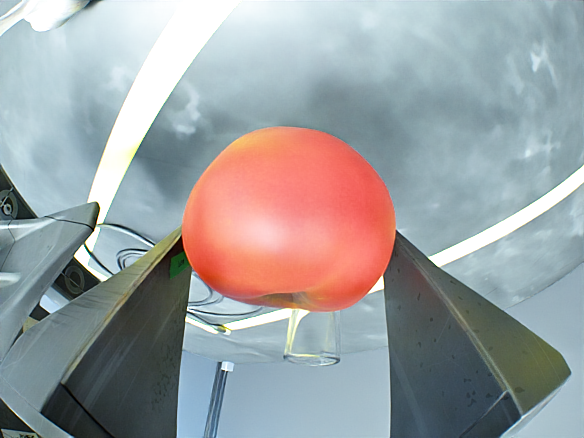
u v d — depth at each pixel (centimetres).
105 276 39.5
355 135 15.9
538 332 25.9
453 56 11.1
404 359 6.7
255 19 11.5
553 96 10.3
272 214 5.9
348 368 52.0
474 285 27.9
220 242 6.1
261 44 12.5
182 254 8.4
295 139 6.9
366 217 6.4
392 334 7.8
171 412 6.5
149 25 11.7
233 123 16.2
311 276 6.3
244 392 69.6
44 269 5.4
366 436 38.1
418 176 17.4
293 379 60.7
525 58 9.5
